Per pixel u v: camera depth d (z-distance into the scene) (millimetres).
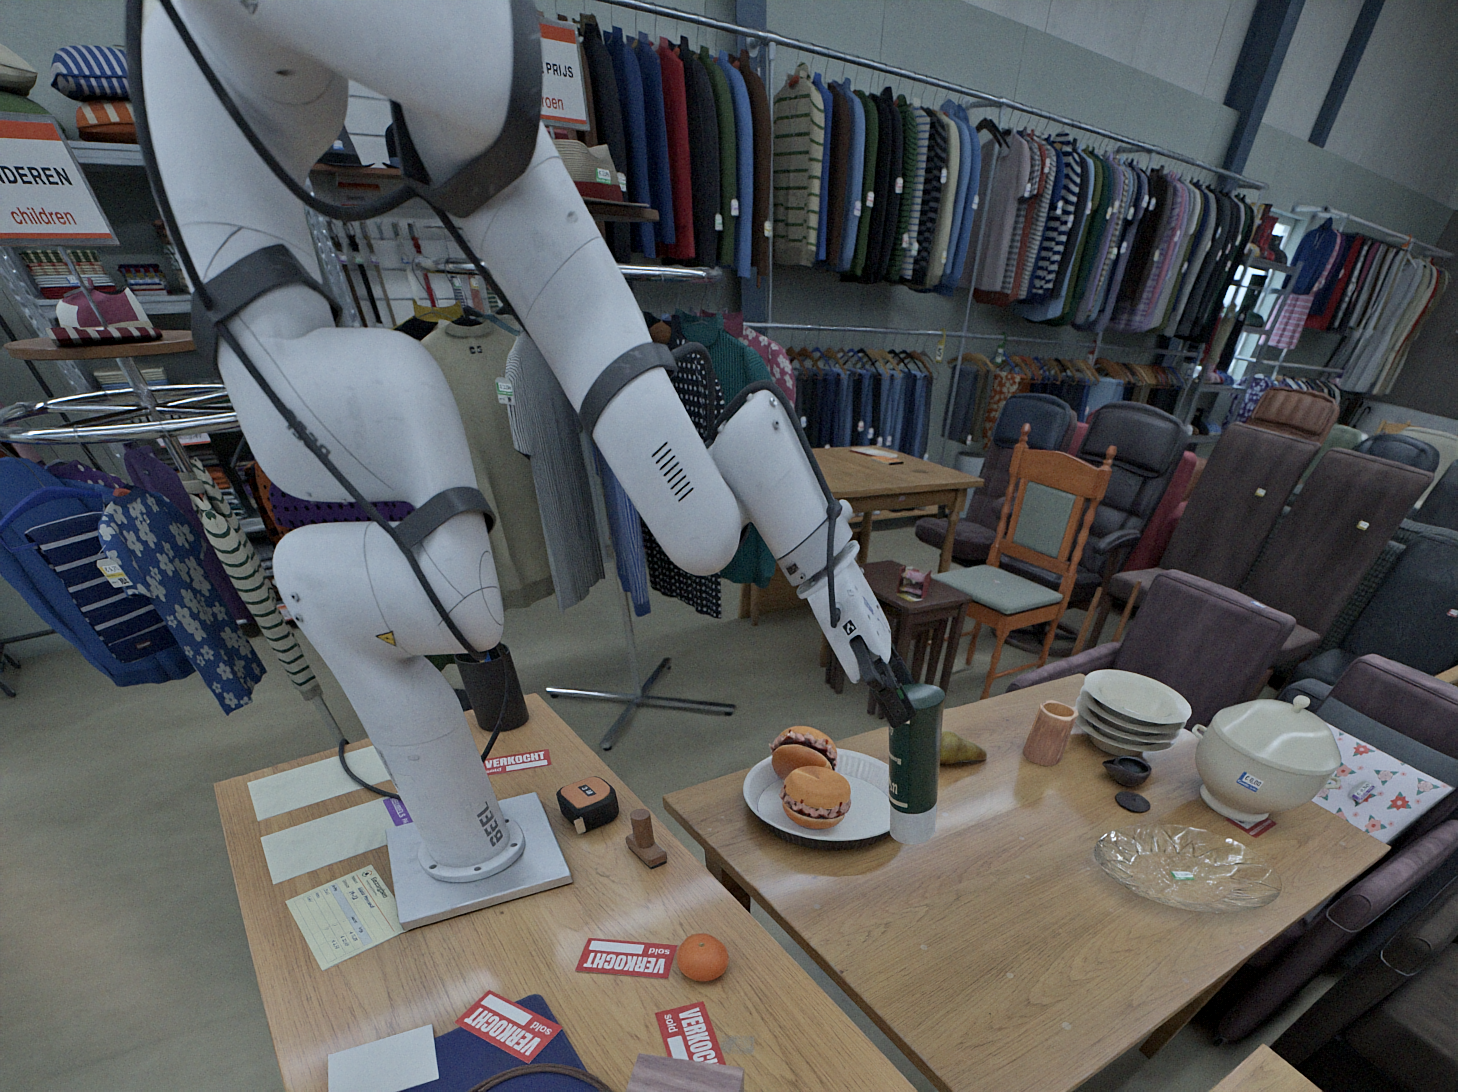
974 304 4216
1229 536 2712
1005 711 1293
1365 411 7126
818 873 938
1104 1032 794
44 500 1196
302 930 633
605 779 815
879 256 3342
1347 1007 1358
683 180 2701
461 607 457
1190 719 1756
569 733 882
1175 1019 1599
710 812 1015
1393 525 2280
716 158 2649
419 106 296
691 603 2107
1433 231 5989
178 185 306
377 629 459
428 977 605
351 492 394
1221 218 4203
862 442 4169
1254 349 5879
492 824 652
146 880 1956
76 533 1249
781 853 961
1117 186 3657
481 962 619
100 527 1146
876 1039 1722
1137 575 2870
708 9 2606
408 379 372
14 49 1842
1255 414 4355
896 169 3029
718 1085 452
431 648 487
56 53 1774
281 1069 536
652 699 2700
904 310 4012
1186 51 3800
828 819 957
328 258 2311
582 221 375
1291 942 1442
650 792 2342
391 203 356
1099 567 3193
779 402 462
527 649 3058
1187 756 1241
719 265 3106
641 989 609
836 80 3003
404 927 632
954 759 1119
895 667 674
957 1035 776
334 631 454
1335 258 5042
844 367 4085
